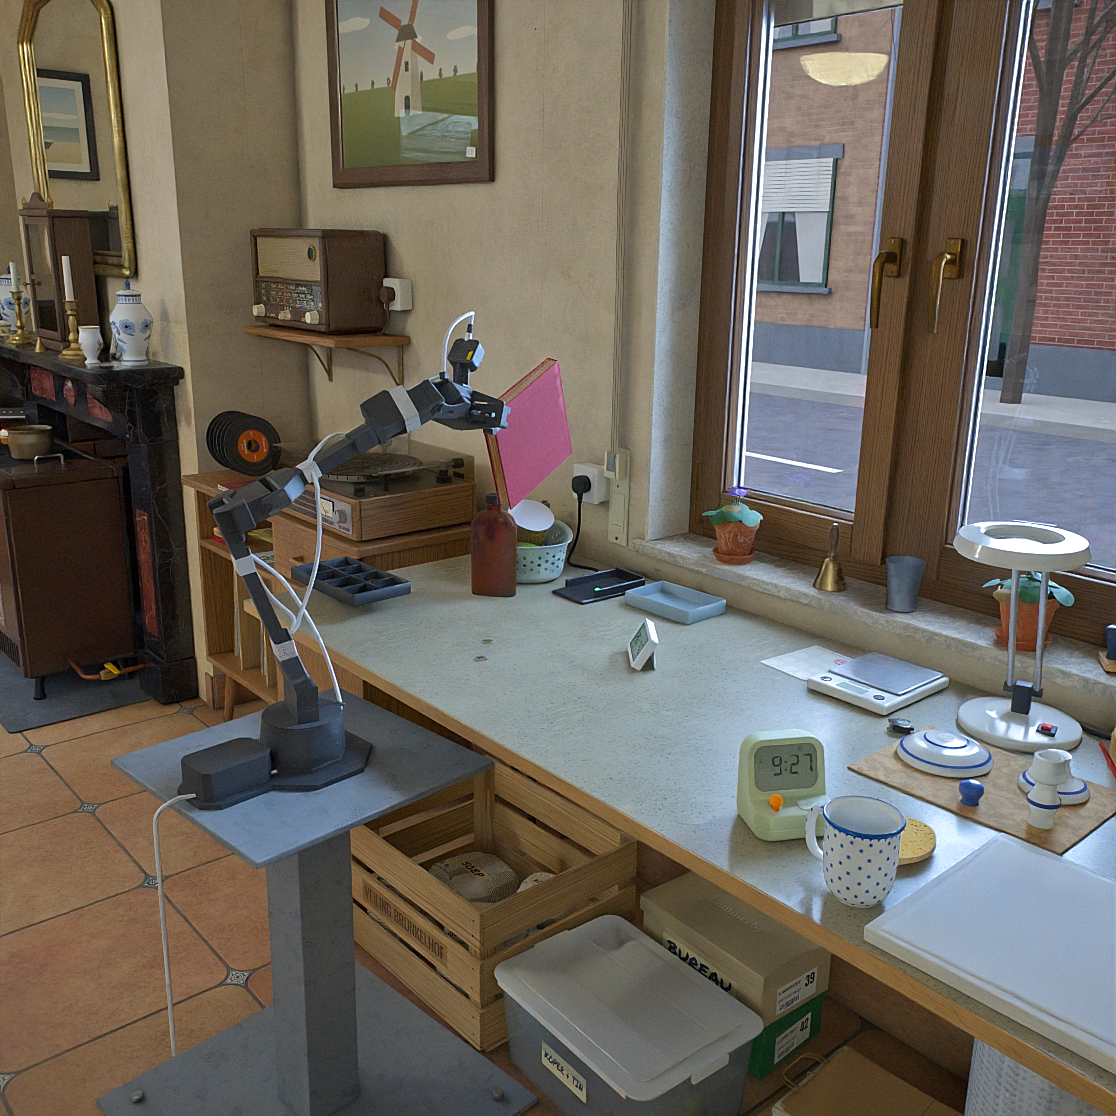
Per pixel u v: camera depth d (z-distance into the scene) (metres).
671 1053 1.824
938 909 1.217
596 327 2.468
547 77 2.458
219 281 3.267
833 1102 1.865
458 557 2.578
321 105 3.192
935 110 1.925
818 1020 2.142
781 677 1.900
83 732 3.387
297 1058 1.879
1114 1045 1.019
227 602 3.406
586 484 2.504
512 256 2.650
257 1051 2.065
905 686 1.804
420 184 2.872
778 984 1.987
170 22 3.031
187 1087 1.979
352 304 3.006
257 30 3.184
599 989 1.974
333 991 1.866
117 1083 2.005
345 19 3.013
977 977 1.107
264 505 1.605
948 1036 2.051
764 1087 2.017
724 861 1.335
